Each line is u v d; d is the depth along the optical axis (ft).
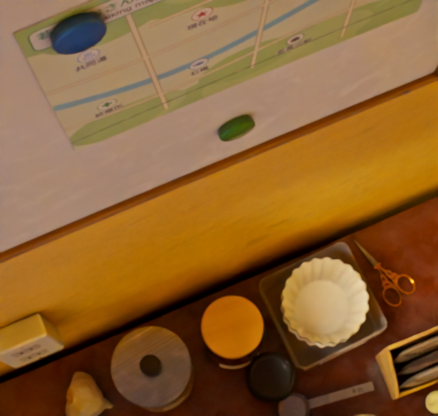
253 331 3.840
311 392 4.196
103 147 2.103
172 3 1.604
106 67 1.727
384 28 2.141
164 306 4.390
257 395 3.869
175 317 4.291
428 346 3.801
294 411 4.171
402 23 2.157
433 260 4.349
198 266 3.884
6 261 2.718
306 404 4.152
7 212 2.226
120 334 4.273
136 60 1.754
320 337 4.074
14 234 2.398
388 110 2.927
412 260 4.350
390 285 4.308
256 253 4.137
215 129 2.305
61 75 1.679
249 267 4.371
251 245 3.937
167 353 3.800
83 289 3.426
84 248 2.936
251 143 2.527
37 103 1.752
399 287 4.305
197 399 4.192
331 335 4.090
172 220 3.063
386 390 4.194
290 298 4.117
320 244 4.592
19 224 2.343
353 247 4.369
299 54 2.066
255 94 2.196
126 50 1.697
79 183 2.254
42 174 2.097
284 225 3.845
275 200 3.392
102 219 2.541
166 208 2.907
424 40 2.331
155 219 2.969
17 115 1.762
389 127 3.119
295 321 4.076
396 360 3.996
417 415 4.162
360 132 3.028
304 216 3.846
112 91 1.837
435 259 4.350
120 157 2.208
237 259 4.085
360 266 4.345
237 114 2.271
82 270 3.172
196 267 3.886
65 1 1.455
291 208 3.616
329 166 3.265
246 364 4.092
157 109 2.020
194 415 4.174
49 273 3.033
